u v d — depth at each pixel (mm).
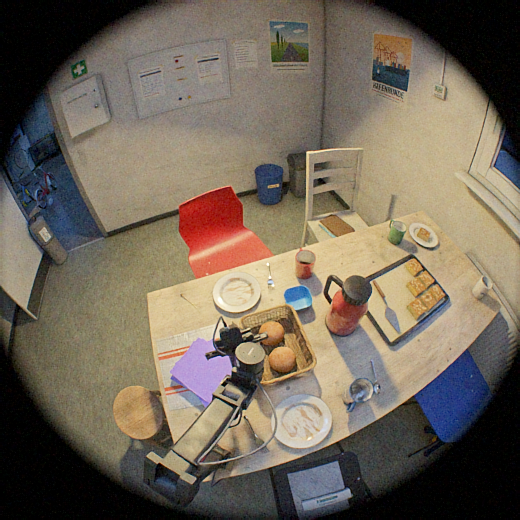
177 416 636
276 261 1070
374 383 681
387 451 953
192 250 1489
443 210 1268
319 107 2171
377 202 1953
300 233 2253
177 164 2155
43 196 2969
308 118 2238
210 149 2169
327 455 1012
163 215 2487
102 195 2037
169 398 679
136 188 2154
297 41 1574
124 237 2354
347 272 1009
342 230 1557
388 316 841
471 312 794
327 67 1803
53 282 1957
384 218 1925
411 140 1331
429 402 786
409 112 1231
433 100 992
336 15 1267
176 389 703
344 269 1021
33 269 1751
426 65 883
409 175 1481
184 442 295
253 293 949
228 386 449
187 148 2077
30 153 4733
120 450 981
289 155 2363
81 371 1353
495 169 776
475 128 799
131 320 1694
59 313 1701
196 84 1648
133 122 1689
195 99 1747
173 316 903
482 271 1001
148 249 2211
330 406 648
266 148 2362
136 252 2193
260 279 1010
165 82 1535
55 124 1316
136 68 1338
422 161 1311
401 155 1484
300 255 996
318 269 1029
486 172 837
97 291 1883
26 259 1650
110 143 1725
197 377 704
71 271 2057
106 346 1526
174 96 1659
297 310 862
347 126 1959
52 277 2005
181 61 1445
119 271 2037
